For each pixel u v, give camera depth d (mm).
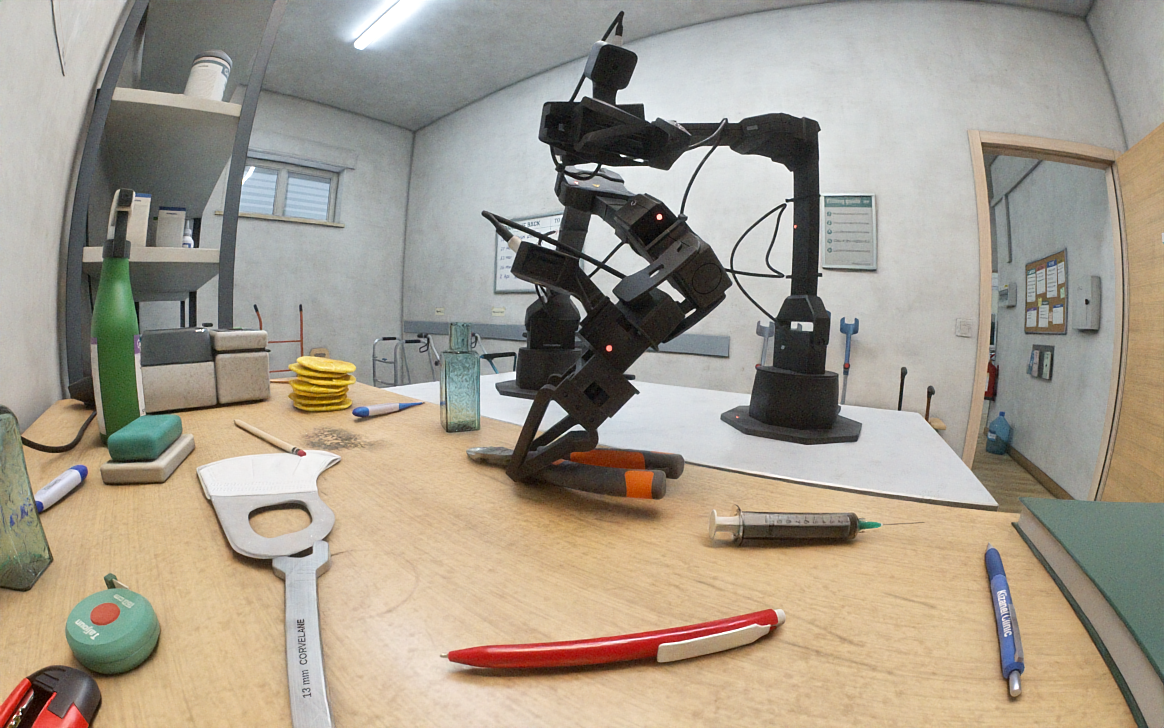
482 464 353
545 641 147
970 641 112
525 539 232
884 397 1907
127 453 199
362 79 2841
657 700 117
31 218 214
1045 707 60
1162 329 717
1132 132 757
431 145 3893
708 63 2268
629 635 140
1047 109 1146
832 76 1859
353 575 174
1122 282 1038
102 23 235
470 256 3593
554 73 2955
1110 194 1033
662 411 662
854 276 1958
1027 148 1289
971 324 1607
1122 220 973
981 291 1557
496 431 460
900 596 157
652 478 263
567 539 234
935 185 1642
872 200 1840
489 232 3441
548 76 2990
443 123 3774
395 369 3293
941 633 123
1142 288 860
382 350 4130
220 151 755
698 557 215
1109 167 984
